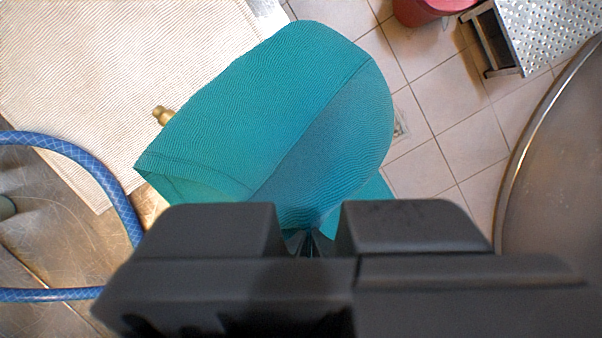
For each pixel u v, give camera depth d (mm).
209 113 230
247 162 245
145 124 258
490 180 1213
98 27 232
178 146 230
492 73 1023
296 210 139
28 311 296
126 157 269
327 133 192
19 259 315
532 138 1094
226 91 228
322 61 239
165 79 245
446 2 751
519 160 1132
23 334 282
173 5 226
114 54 239
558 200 947
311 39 235
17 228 301
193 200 285
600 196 813
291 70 233
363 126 186
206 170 246
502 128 1139
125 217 275
